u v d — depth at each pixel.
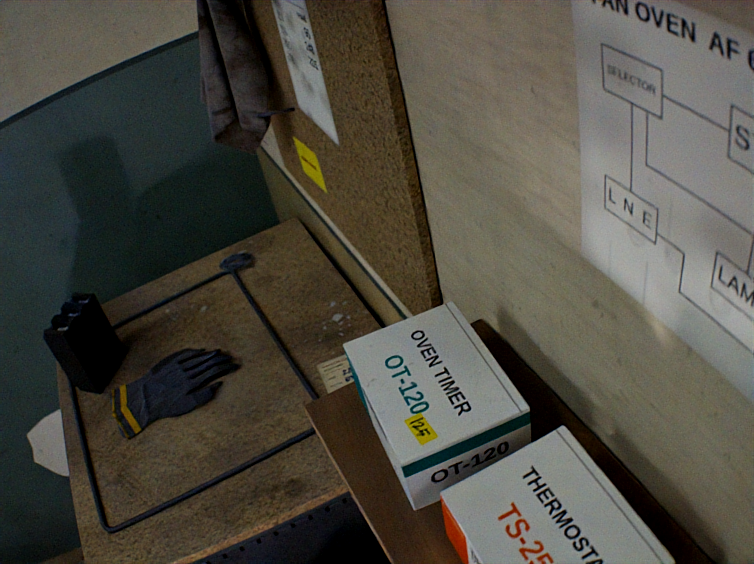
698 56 0.276
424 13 0.528
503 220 0.567
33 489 1.904
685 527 0.463
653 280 0.394
